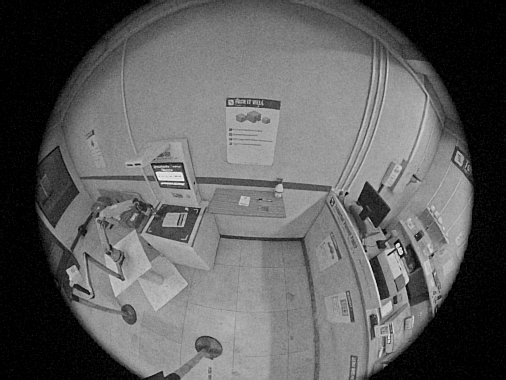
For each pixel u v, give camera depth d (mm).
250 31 332
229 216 1419
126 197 1238
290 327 838
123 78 360
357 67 386
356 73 422
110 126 619
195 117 728
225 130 803
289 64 489
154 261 1275
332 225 1074
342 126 721
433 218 574
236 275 1358
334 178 1035
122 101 506
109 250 487
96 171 955
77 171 878
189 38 318
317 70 488
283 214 944
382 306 316
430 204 679
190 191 1055
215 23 262
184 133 801
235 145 877
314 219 1439
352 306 501
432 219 594
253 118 746
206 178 1076
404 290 311
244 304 1075
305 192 1156
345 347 274
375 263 548
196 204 1165
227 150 902
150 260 1276
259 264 1498
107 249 466
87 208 1267
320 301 916
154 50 304
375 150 794
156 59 368
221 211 928
